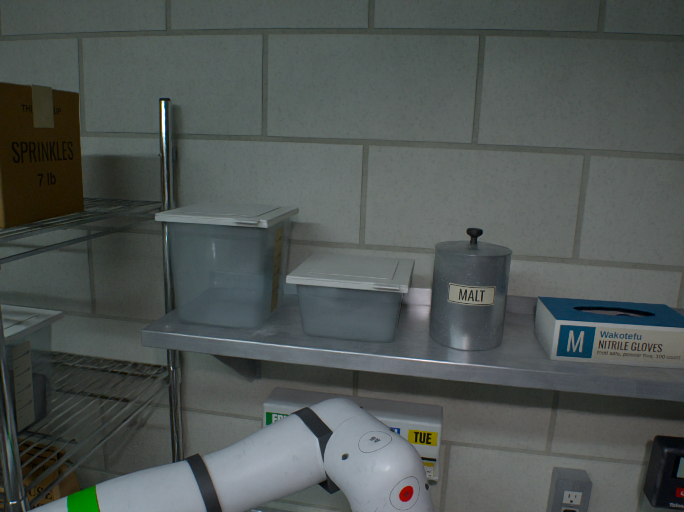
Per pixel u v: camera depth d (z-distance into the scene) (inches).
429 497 26.45
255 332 34.85
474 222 40.27
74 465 33.11
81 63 43.41
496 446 43.69
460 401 43.33
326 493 47.32
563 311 32.75
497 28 37.25
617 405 41.09
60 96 32.55
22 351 33.11
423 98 39.12
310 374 45.21
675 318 31.99
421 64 38.66
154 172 44.06
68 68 43.58
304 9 39.32
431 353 32.39
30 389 34.23
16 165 29.12
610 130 37.25
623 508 42.70
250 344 33.27
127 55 42.45
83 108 44.18
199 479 26.41
